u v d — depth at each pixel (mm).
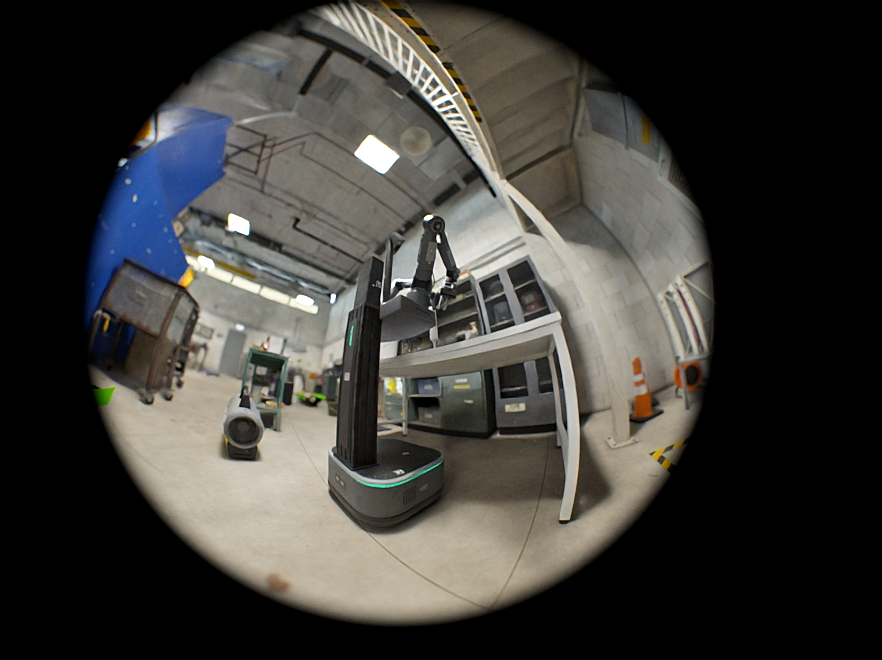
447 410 1586
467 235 3034
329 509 335
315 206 4677
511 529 169
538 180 1392
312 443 1047
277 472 484
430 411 1855
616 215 691
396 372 1580
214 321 4679
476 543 158
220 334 4768
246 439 514
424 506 376
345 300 7586
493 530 193
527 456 649
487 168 1638
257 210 4297
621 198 494
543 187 1455
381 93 1725
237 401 671
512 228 2250
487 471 624
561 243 894
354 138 2839
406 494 357
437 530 252
